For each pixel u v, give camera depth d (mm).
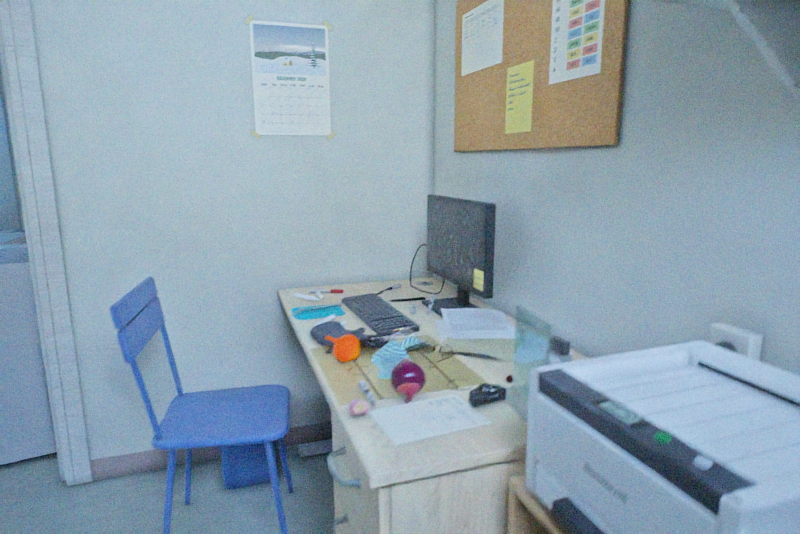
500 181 1796
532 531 933
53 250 1922
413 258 2219
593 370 847
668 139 1123
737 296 997
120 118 1924
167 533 1586
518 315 1745
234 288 2163
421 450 964
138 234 2013
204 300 2134
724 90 993
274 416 1692
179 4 1917
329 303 1967
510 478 914
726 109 992
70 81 1855
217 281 2137
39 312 1989
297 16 2050
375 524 956
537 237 1610
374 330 1623
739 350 951
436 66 2233
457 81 2016
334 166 2201
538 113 1532
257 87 2049
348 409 1126
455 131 2063
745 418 726
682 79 1079
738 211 983
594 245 1367
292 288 2203
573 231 1444
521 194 1678
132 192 1980
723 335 980
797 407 740
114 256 2000
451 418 1081
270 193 2140
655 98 1148
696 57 1045
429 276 2432
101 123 1908
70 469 2079
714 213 1031
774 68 830
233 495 2023
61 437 2047
